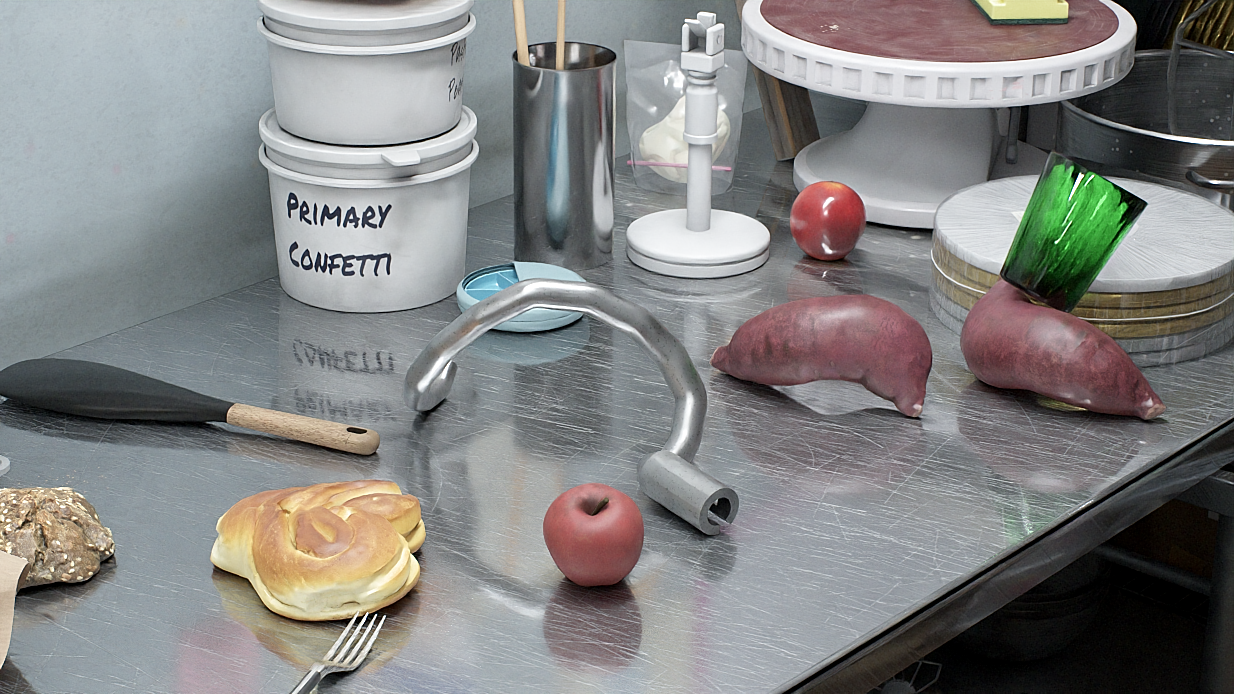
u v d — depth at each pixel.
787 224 2.336
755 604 1.660
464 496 1.804
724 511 1.756
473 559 1.715
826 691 1.590
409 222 2.097
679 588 1.679
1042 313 1.941
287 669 1.576
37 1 2.056
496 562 1.711
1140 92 2.863
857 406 1.956
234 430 1.904
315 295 2.129
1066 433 1.914
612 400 1.962
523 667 1.581
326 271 2.113
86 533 1.700
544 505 1.792
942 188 2.329
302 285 2.134
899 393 1.931
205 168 2.239
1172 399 1.975
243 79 2.245
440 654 1.595
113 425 1.910
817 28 2.309
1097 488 1.826
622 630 1.626
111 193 2.166
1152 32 3.096
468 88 2.468
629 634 1.621
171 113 2.193
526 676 1.571
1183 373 2.023
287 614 1.632
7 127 2.066
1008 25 2.325
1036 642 3.014
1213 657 2.638
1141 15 3.434
